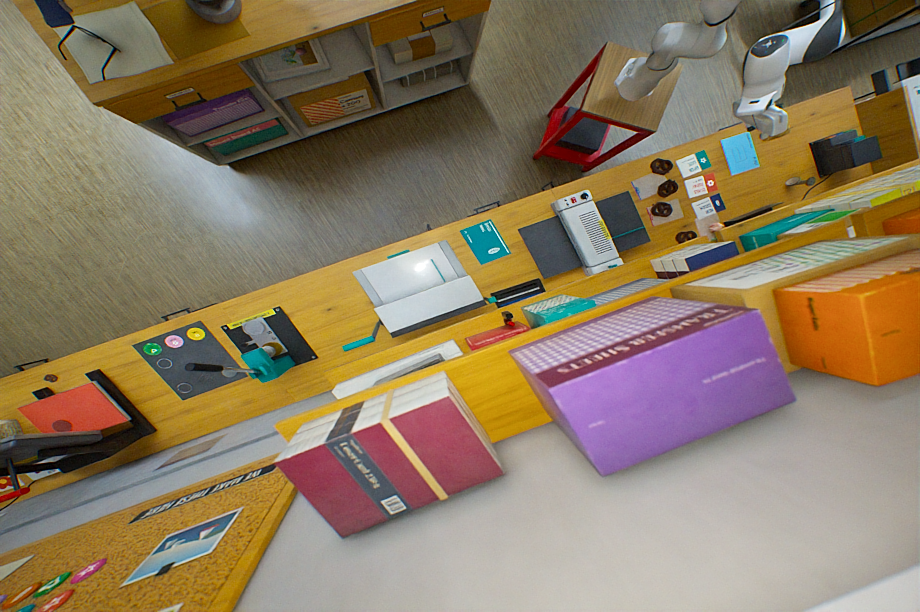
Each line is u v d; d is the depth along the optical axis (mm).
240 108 1639
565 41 2180
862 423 465
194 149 1797
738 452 487
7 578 825
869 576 309
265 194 2165
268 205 2179
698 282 662
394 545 536
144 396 1453
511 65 2173
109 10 1186
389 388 666
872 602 274
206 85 1334
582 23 2171
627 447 492
